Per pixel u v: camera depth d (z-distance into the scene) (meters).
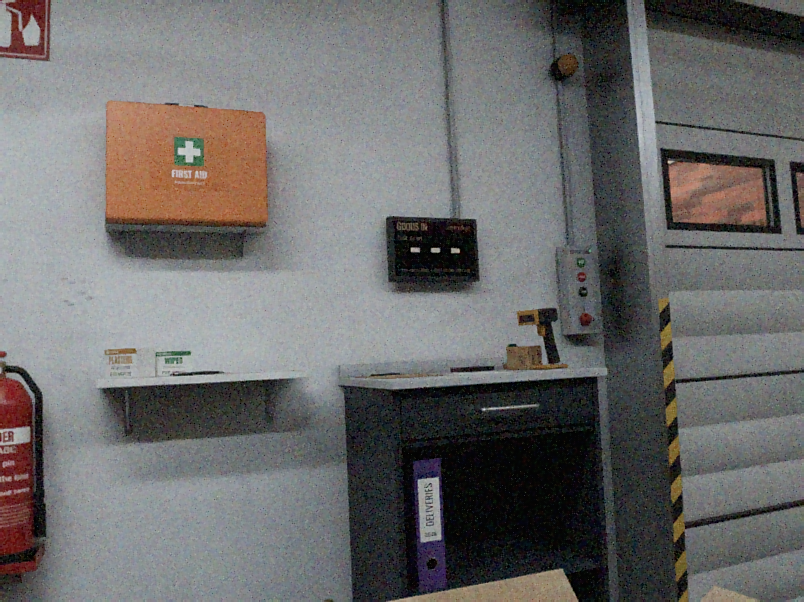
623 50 2.278
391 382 1.626
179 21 1.967
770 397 2.415
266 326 1.980
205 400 1.900
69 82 1.844
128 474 1.810
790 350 2.536
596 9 2.406
